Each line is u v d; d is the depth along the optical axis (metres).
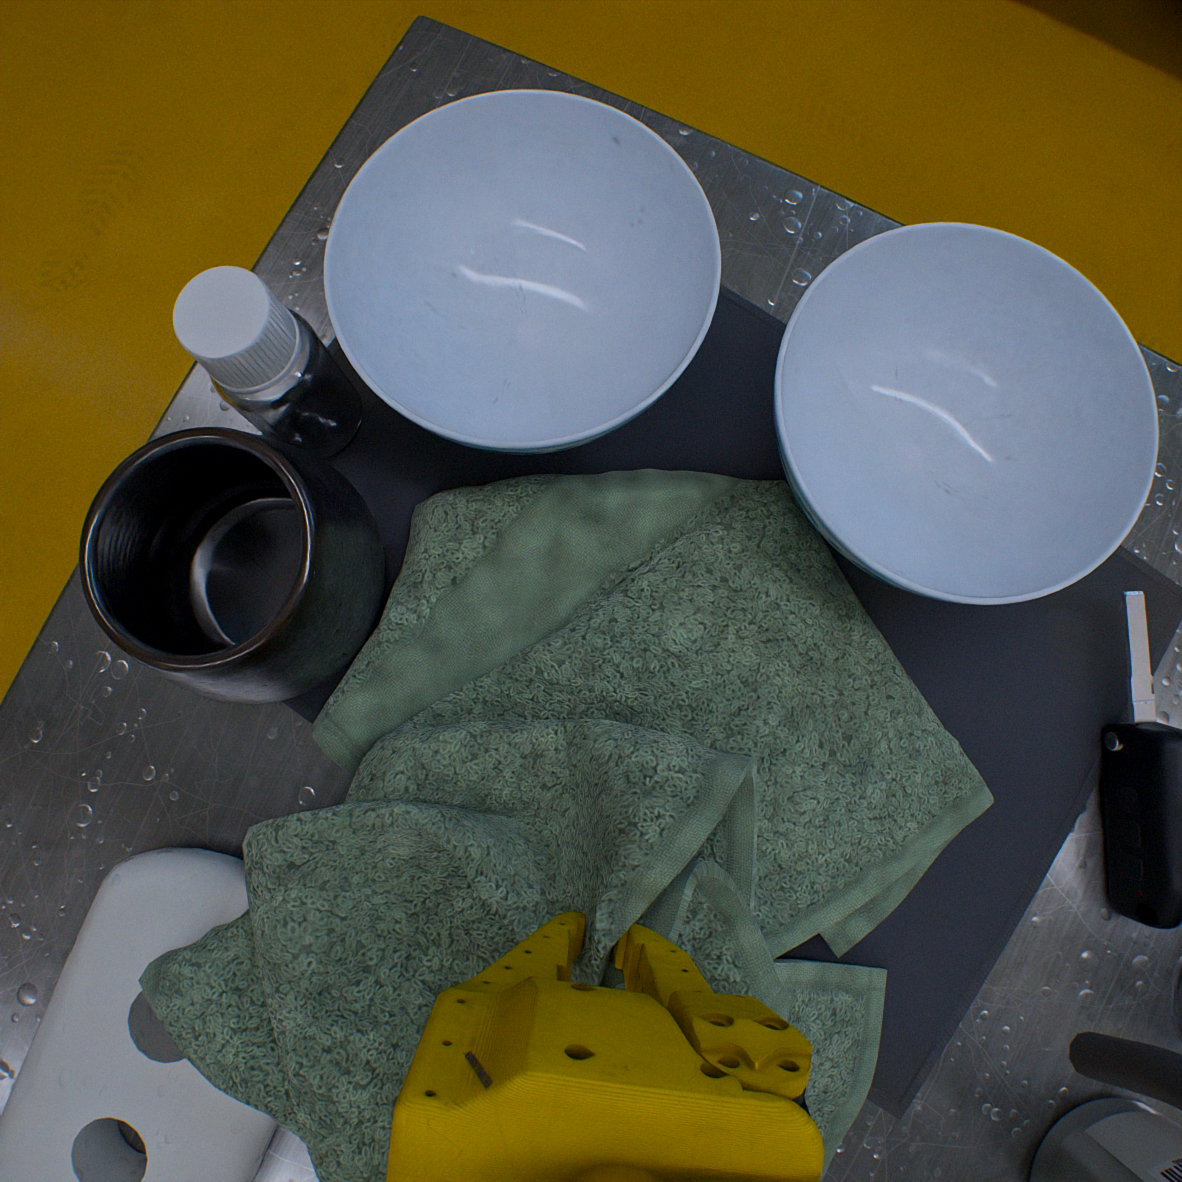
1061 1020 0.266
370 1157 0.209
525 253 0.284
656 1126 0.110
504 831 0.229
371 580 0.246
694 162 0.311
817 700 0.252
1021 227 1.268
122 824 0.273
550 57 1.304
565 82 0.315
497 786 0.233
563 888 0.221
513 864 0.220
